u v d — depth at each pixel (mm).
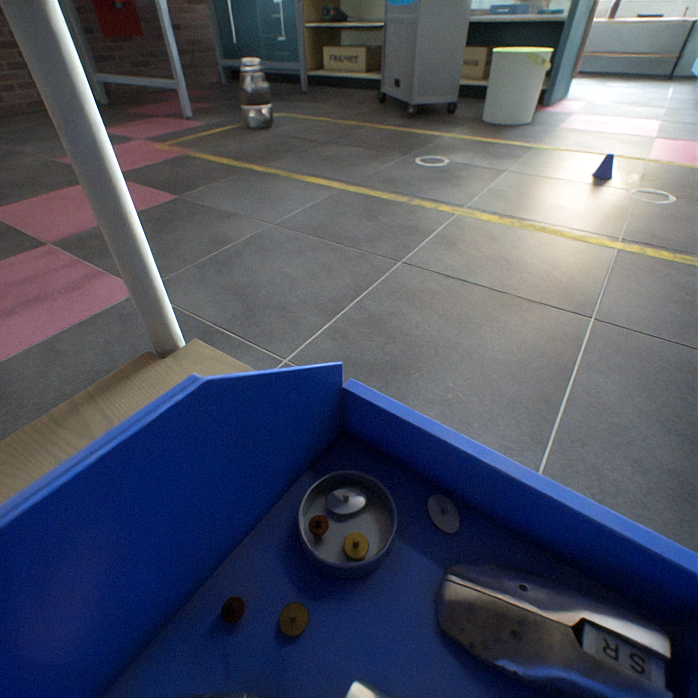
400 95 2706
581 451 625
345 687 260
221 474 272
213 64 4178
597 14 4119
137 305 501
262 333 872
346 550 316
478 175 1686
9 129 2560
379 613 292
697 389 721
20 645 191
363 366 785
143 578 247
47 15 321
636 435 646
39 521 174
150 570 250
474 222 1311
